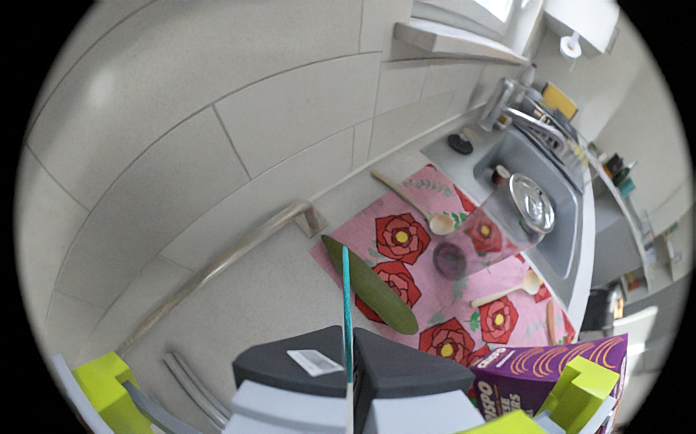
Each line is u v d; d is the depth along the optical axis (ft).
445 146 1.288
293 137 0.649
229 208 0.664
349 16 0.374
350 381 0.259
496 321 0.754
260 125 0.518
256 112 0.475
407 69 0.714
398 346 0.199
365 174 1.122
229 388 0.556
